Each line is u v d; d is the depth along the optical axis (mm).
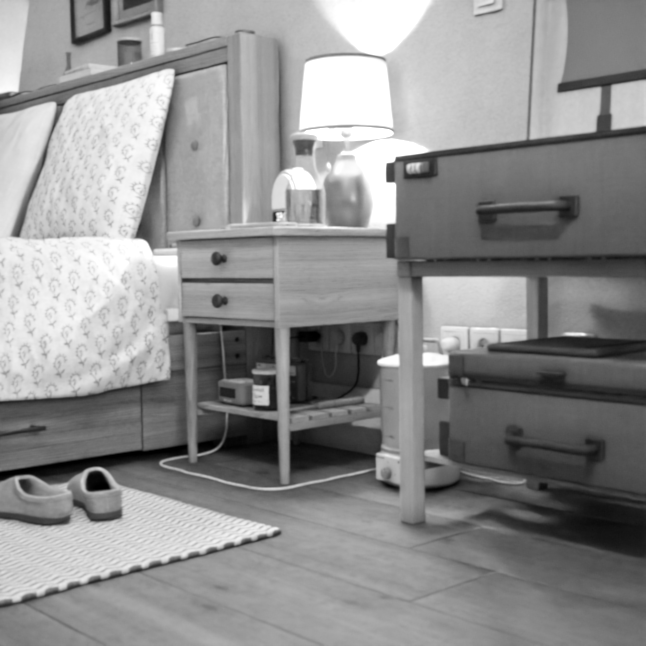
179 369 2641
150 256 2588
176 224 2986
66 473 2466
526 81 2251
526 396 1749
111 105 3007
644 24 1996
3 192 3379
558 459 1707
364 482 2316
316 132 2586
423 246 1816
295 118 2826
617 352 1748
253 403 2445
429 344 2502
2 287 2289
